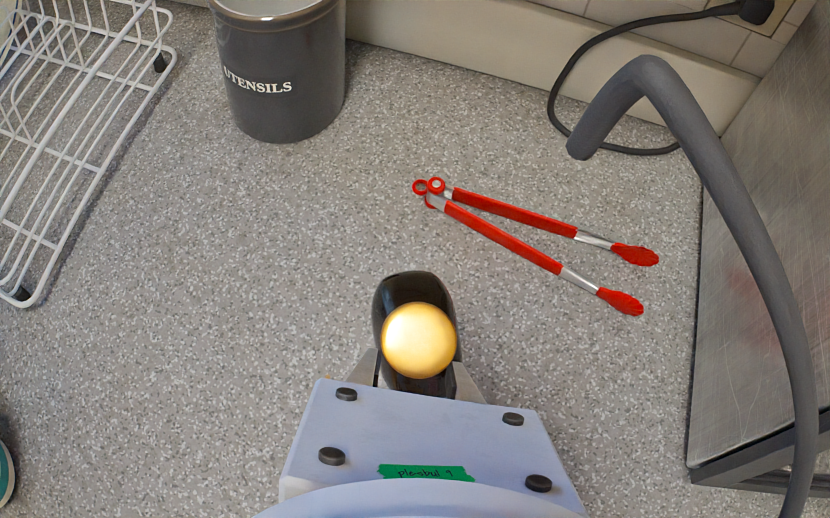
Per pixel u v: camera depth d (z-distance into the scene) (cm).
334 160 56.2
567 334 53.6
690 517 47.7
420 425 15.5
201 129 54.0
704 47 60.0
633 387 52.6
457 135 61.1
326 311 49.0
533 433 16.7
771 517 49.1
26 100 49.4
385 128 59.4
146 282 45.4
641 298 57.2
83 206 44.4
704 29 58.1
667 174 65.4
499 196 58.8
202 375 43.3
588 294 56.0
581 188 61.6
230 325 46.0
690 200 64.4
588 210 60.5
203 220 49.7
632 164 64.8
